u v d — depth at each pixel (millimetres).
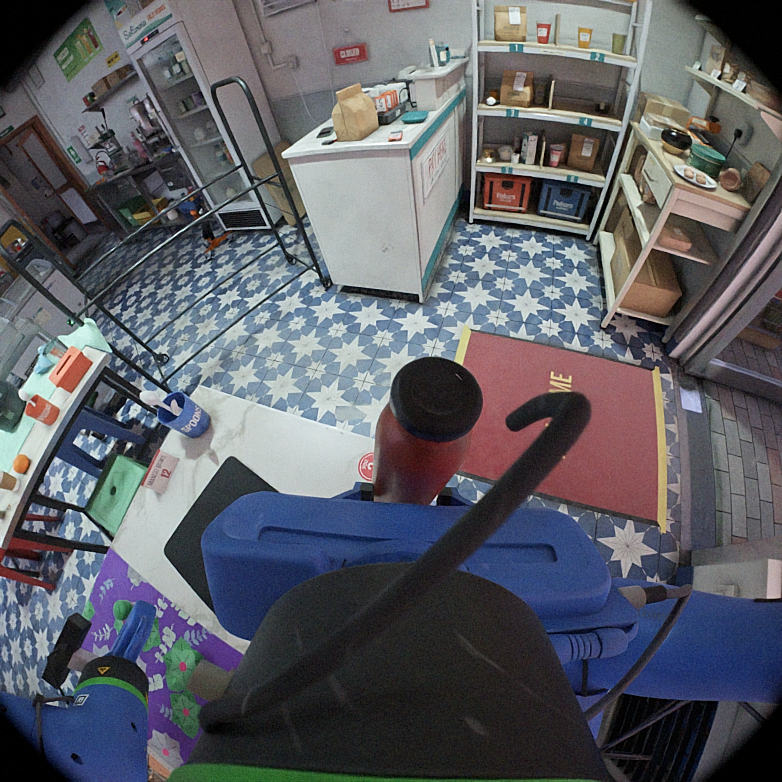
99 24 1223
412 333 1681
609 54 910
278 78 1775
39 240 2620
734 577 623
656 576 923
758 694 102
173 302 2272
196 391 746
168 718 376
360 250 1564
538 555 127
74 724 150
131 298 2485
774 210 593
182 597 497
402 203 1245
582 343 1485
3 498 687
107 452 1622
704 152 752
